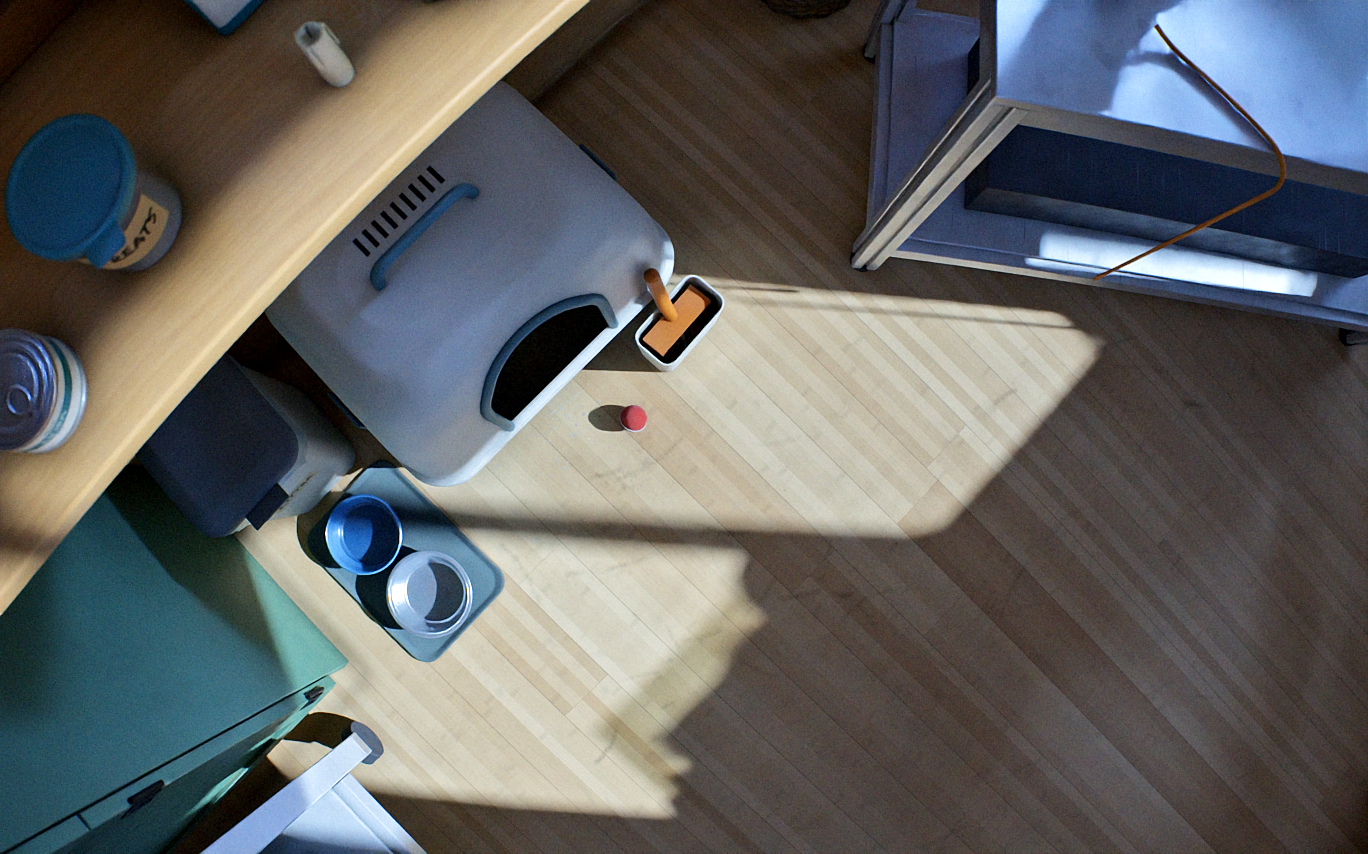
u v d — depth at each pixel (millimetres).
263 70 570
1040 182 1139
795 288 1383
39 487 550
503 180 987
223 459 1058
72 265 561
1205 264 1233
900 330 1378
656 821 1327
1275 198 1138
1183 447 1363
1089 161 1141
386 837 1123
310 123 567
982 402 1370
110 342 557
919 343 1376
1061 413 1368
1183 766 1326
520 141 997
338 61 540
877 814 1326
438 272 980
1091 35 727
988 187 1139
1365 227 1135
